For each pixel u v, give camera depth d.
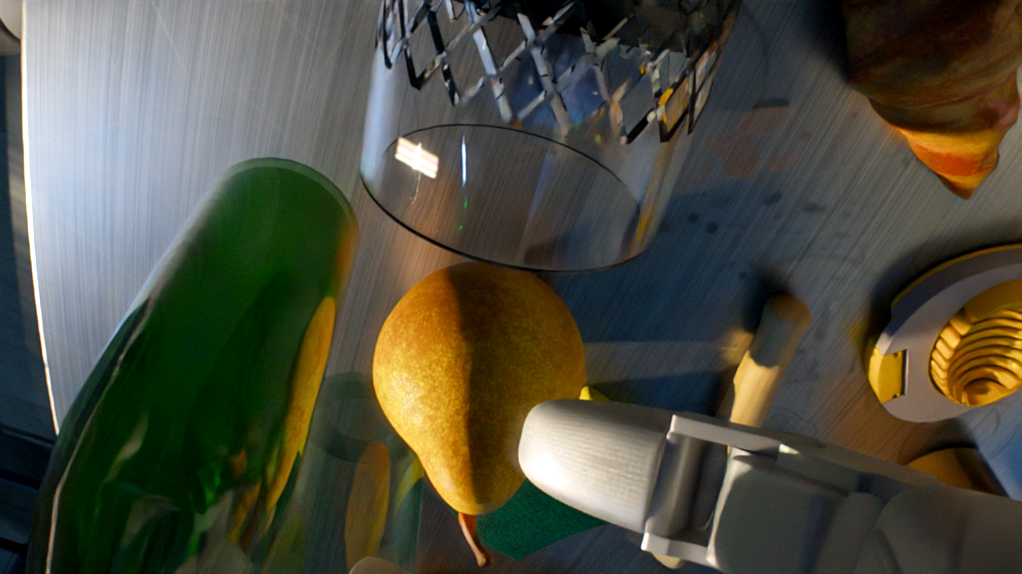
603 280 0.265
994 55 0.163
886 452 0.336
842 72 0.213
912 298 0.260
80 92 0.213
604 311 0.274
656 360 0.291
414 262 0.259
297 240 0.253
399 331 0.218
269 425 0.315
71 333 0.280
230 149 0.229
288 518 0.362
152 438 0.323
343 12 0.202
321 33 0.206
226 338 0.282
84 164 0.230
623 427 0.128
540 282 0.236
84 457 0.335
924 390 0.285
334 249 0.255
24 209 1.210
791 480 0.099
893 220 0.248
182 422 0.315
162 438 0.323
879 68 0.181
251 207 0.244
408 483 0.341
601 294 0.269
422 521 0.361
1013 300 0.244
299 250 0.255
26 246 1.264
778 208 0.245
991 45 0.161
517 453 0.199
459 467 0.193
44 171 0.231
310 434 0.318
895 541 0.068
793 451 0.107
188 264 0.258
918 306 0.256
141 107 0.218
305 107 0.221
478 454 0.194
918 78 0.175
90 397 0.305
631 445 0.125
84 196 0.238
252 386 0.299
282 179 0.237
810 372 0.297
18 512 1.878
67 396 0.306
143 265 0.258
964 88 0.173
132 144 0.226
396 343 0.217
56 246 0.252
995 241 0.254
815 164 0.234
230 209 0.244
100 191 0.237
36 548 1.393
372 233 0.251
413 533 0.369
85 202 0.240
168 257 0.256
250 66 0.211
